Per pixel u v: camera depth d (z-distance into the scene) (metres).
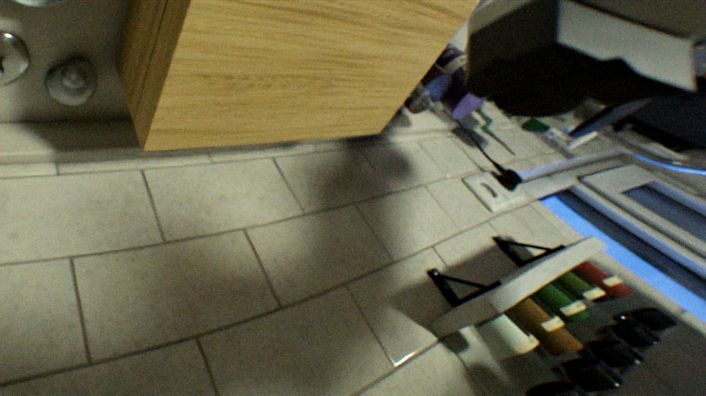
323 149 0.585
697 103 1.220
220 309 0.339
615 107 0.556
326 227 0.459
